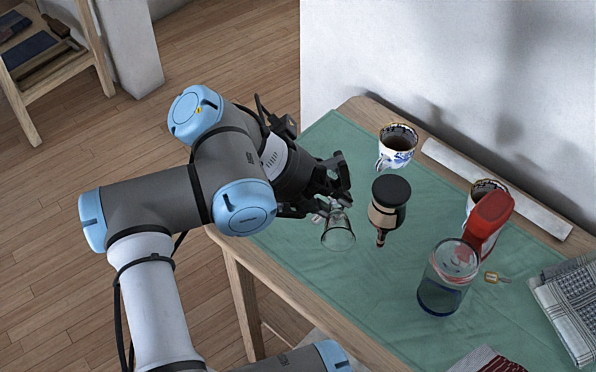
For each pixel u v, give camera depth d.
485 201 0.820
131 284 0.456
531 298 0.893
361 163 1.084
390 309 0.887
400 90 1.155
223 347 1.618
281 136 0.660
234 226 0.512
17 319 1.660
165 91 2.333
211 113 0.545
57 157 2.100
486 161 1.099
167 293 0.457
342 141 1.121
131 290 0.454
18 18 2.286
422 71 1.076
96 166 2.069
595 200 0.949
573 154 0.928
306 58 1.316
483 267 0.934
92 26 2.034
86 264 1.795
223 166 0.512
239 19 2.663
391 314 0.882
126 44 2.081
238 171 0.508
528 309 0.881
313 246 0.965
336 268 0.937
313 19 1.210
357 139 1.125
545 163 0.988
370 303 0.895
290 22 2.642
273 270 0.936
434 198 1.029
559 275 0.900
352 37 1.159
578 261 0.919
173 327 0.440
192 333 1.646
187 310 1.694
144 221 0.481
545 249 0.954
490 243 0.860
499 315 0.876
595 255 0.925
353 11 1.108
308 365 0.413
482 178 1.022
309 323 1.350
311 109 1.435
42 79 2.019
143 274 0.459
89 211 0.482
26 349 1.596
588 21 0.759
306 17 1.223
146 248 0.472
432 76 1.065
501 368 0.809
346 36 1.170
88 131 2.188
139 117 2.234
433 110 1.121
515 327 0.861
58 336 1.628
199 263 1.802
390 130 1.065
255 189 0.498
